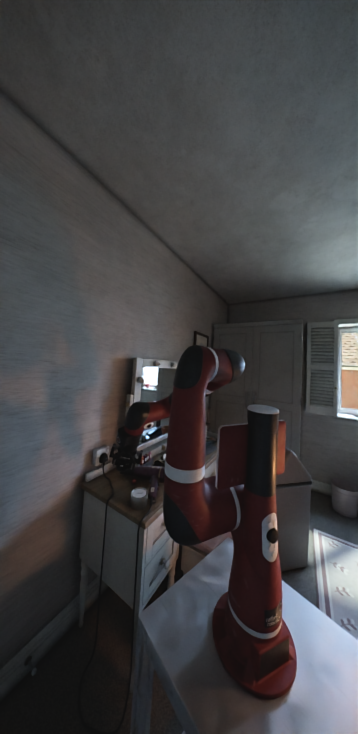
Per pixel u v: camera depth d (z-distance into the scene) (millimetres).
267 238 1519
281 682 418
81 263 1041
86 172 1051
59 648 925
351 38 566
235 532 535
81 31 590
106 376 1191
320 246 1568
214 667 445
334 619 1088
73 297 1009
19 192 802
